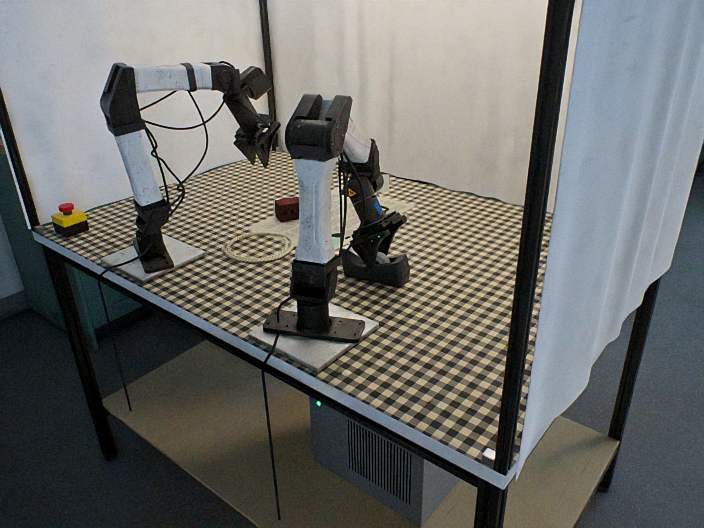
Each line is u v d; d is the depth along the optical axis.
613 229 0.881
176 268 1.456
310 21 2.014
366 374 1.066
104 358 2.622
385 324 1.210
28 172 1.659
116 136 1.315
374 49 1.902
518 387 0.780
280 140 2.333
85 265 1.536
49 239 1.634
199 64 1.387
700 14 0.982
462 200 1.815
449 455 0.909
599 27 0.616
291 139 1.040
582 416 2.215
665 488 1.909
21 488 1.977
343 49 1.974
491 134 1.749
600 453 1.747
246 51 2.122
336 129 1.029
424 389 1.025
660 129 0.963
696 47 1.014
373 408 0.987
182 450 1.801
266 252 1.525
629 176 0.875
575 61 0.581
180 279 1.406
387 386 1.035
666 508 1.840
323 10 1.973
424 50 1.796
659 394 2.314
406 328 1.195
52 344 2.730
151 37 1.824
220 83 1.404
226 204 1.836
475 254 1.484
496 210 1.737
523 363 0.771
